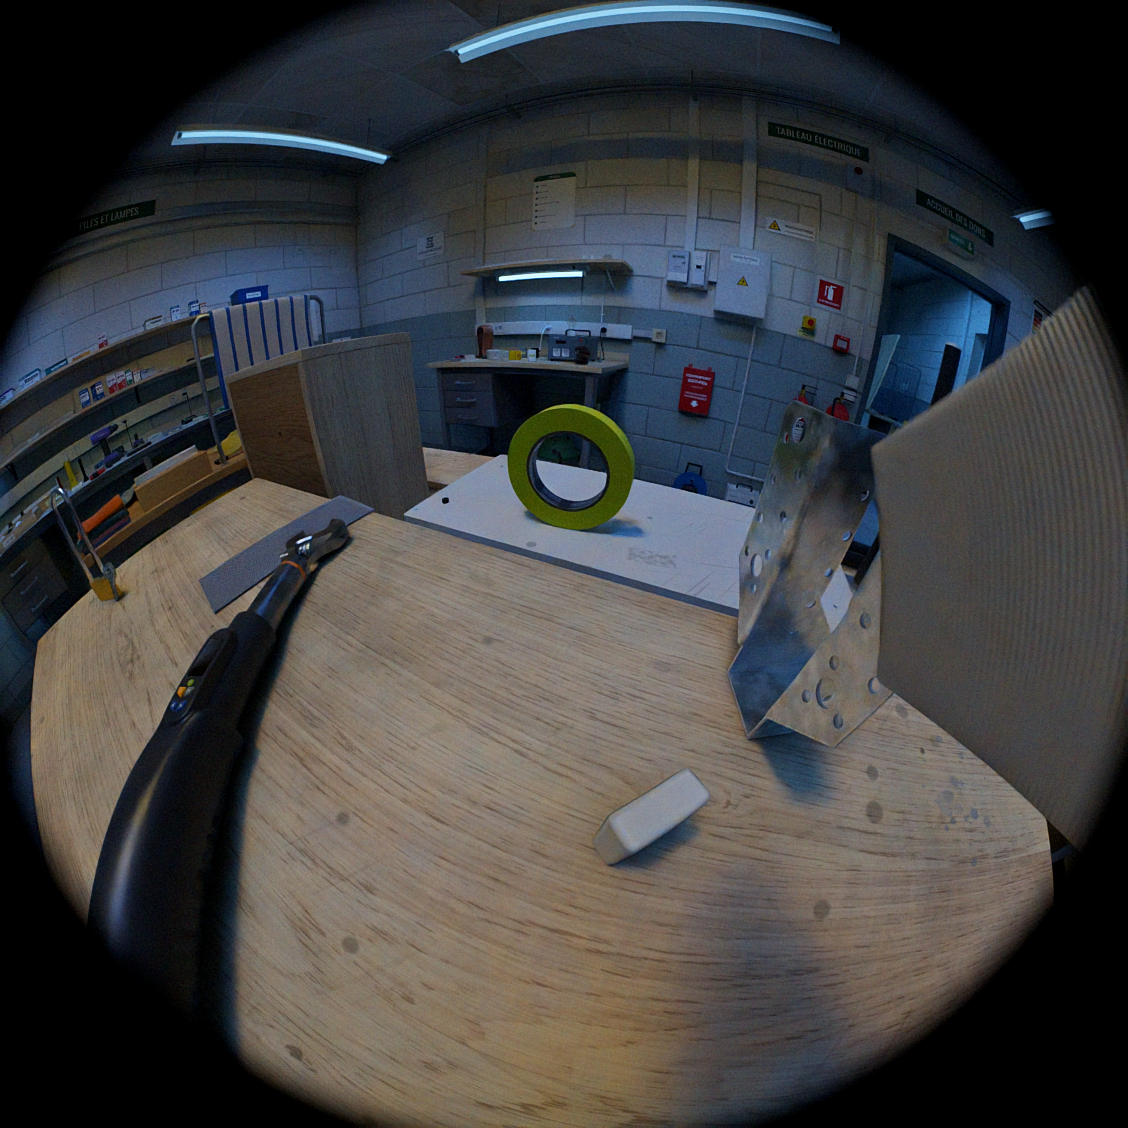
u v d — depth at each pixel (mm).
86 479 706
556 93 899
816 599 142
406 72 516
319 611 203
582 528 354
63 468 609
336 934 65
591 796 126
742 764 134
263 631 156
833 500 111
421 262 2006
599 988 62
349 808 110
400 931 73
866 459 99
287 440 398
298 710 143
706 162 1042
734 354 1698
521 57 546
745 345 1639
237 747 108
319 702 150
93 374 629
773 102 559
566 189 1414
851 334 1304
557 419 295
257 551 251
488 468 491
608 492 322
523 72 680
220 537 273
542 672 179
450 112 1011
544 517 360
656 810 83
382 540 274
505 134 1215
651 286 1654
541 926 82
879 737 132
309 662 169
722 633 203
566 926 82
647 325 1807
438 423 2834
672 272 1490
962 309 1376
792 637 159
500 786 128
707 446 2087
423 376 2615
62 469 602
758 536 150
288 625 190
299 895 73
